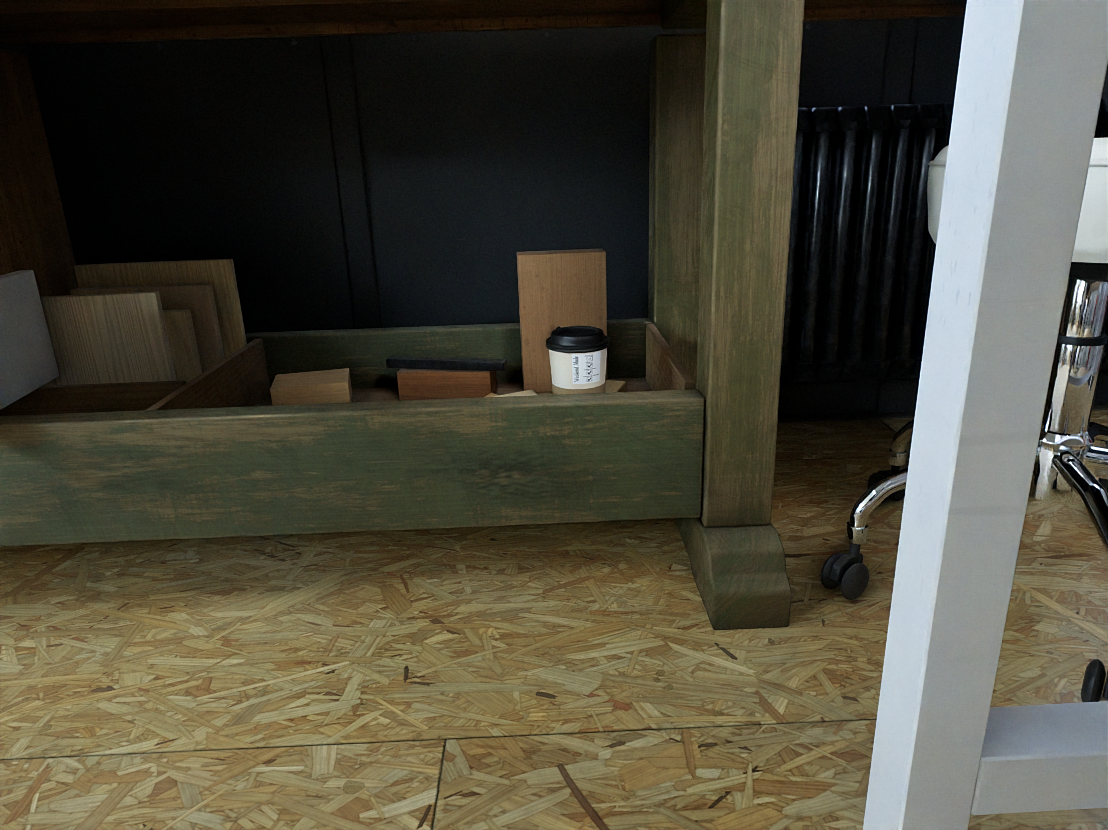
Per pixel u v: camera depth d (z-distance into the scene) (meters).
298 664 0.878
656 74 1.198
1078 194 0.328
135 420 0.905
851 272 1.416
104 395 1.057
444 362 1.266
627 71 1.404
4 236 1.107
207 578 1.068
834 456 1.417
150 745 0.762
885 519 1.172
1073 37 0.308
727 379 0.898
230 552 1.137
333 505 0.946
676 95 1.206
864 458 1.403
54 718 0.804
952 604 0.392
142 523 0.946
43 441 0.909
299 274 1.504
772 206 0.836
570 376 0.965
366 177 1.450
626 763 0.720
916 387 1.605
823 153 1.305
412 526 0.959
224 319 1.274
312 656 0.891
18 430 0.903
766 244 0.849
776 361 0.893
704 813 0.663
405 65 1.390
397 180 1.453
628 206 1.481
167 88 1.390
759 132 0.811
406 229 1.483
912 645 0.414
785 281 0.864
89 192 1.444
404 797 0.690
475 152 1.441
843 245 1.356
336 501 0.945
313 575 1.066
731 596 0.901
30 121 1.174
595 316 1.266
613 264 1.516
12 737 0.779
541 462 0.936
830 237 1.394
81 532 0.948
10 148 1.127
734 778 0.699
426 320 1.541
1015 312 0.344
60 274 1.233
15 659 0.904
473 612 0.967
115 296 1.095
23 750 0.761
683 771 0.708
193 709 0.810
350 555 1.117
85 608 1.004
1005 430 0.362
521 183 1.461
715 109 0.813
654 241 1.282
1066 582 0.990
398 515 0.953
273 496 0.940
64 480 0.925
